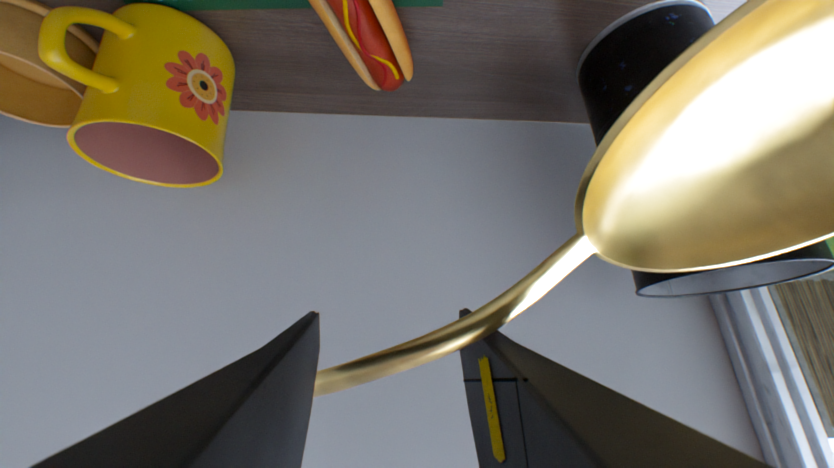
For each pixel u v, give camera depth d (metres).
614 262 0.077
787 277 0.230
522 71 0.311
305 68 0.299
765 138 0.073
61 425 0.233
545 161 0.357
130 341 0.257
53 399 0.238
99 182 0.300
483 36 0.276
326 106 0.343
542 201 0.339
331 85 0.318
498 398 0.072
